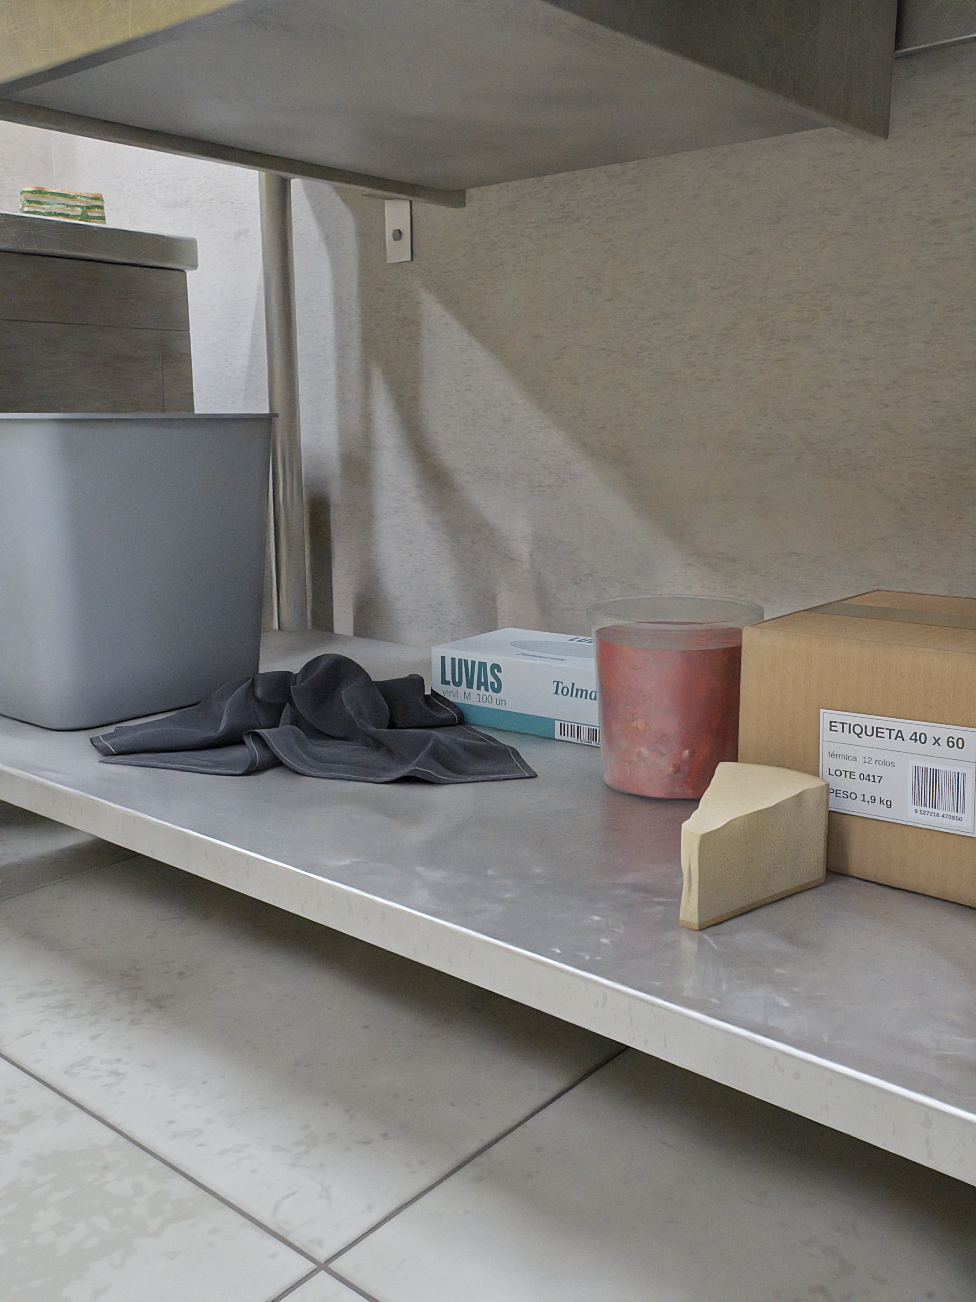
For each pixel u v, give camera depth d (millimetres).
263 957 1104
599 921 647
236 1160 807
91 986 1053
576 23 660
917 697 663
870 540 1081
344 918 699
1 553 1029
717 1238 730
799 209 1079
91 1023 989
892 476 1060
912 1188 776
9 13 767
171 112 890
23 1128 847
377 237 1414
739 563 1170
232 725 974
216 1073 912
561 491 1296
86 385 1387
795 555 1130
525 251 1279
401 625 1486
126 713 1072
